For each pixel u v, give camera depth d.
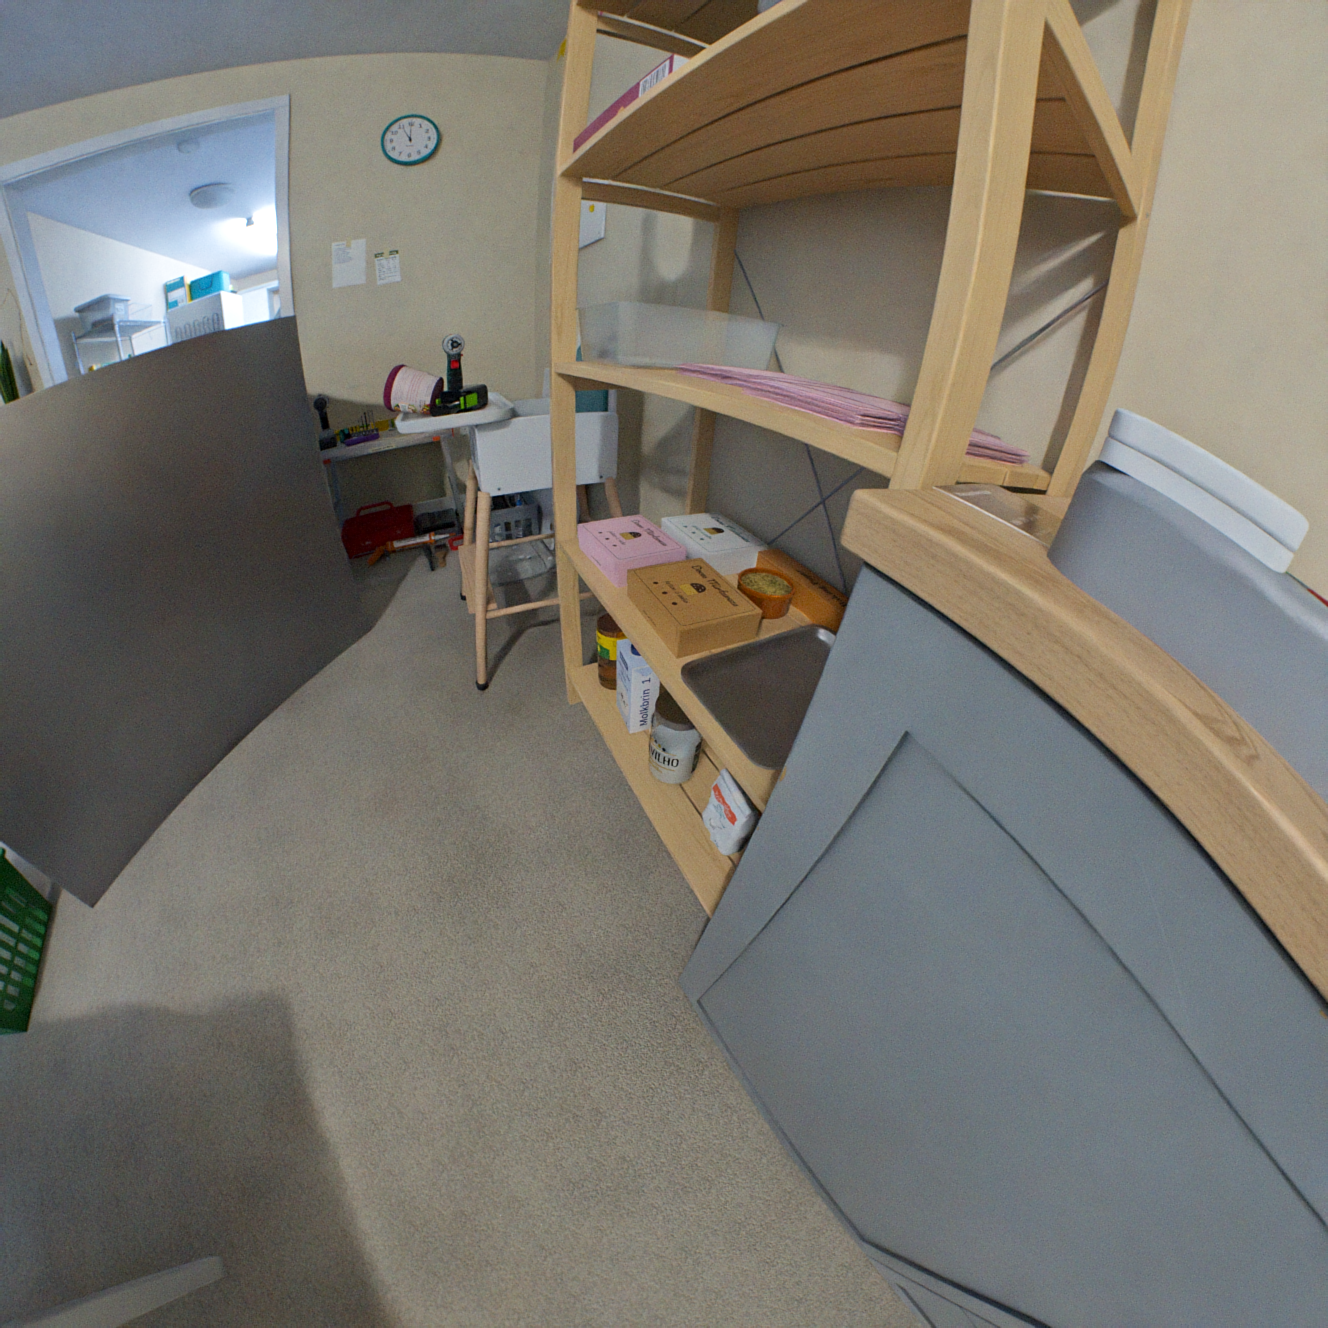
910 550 0.124
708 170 0.397
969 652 0.119
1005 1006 0.123
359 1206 0.287
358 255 1.126
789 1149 0.380
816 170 0.343
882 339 0.483
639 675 0.839
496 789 0.941
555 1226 0.338
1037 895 0.111
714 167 0.385
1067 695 0.089
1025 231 0.250
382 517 1.899
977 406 0.185
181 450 0.569
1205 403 0.182
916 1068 0.173
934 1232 0.151
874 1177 0.223
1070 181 0.158
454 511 2.115
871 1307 0.208
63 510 0.348
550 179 1.139
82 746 0.469
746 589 0.673
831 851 0.212
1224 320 0.128
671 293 0.834
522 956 0.679
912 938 0.169
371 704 1.091
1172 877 0.065
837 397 0.296
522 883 0.785
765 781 0.458
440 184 1.070
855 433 0.242
